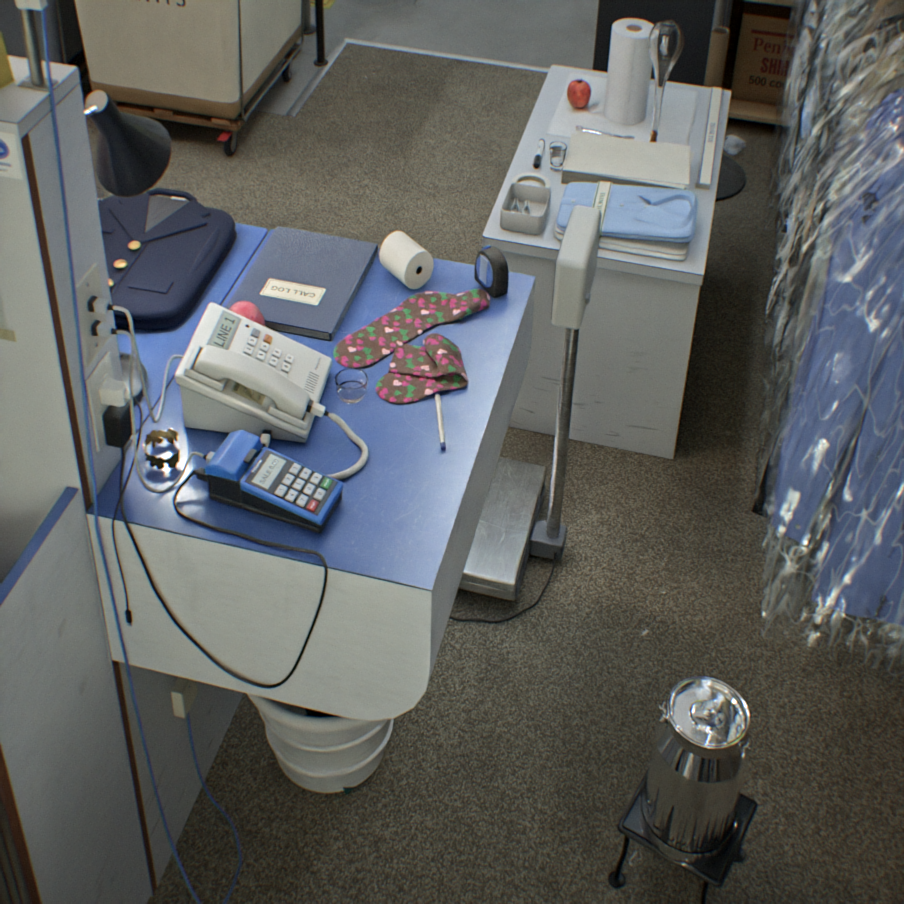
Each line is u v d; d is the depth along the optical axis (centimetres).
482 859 247.8
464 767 263.5
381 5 558.0
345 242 240.5
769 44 468.6
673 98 375.3
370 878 244.0
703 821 224.3
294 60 513.4
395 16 549.6
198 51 428.9
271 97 488.3
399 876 244.5
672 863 248.5
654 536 316.2
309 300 225.7
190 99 440.5
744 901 243.0
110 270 226.0
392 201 433.2
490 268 228.7
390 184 441.7
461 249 412.0
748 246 419.2
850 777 264.9
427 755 265.4
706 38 462.3
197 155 452.5
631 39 348.1
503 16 553.4
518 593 297.0
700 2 456.0
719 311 390.5
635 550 312.4
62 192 164.7
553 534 304.9
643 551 312.2
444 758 265.0
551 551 305.3
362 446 198.1
